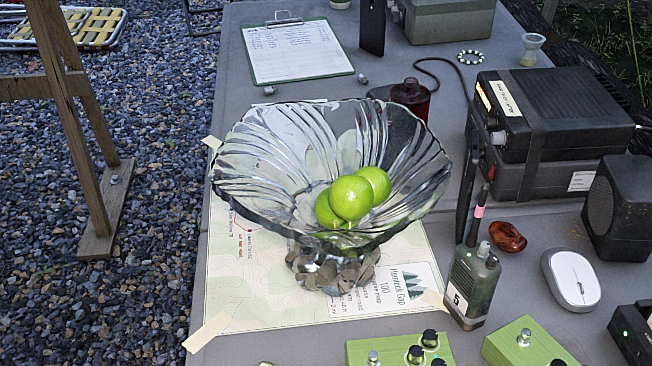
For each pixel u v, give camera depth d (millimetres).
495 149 893
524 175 866
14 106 2566
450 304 728
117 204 2004
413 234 853
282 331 724
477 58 1287
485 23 1334
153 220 1972
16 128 2417
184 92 2616
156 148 2308
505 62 1270
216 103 1155
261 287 779
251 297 766
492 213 889
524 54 1250
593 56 2263
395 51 1320
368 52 1319
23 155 2274
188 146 2317
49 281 1763
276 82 1210
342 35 1391
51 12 1695
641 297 758
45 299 1717
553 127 829
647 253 786
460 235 817
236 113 1125
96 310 1679
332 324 731
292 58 1289
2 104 2591
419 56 1299
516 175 868
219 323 733
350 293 768
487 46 1332
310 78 1222
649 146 1777
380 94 1120
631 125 831
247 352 701
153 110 2522
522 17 2577
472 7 1302
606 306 747
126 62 2874
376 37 1274
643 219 746
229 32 1416
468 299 685
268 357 695
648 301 684
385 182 686
